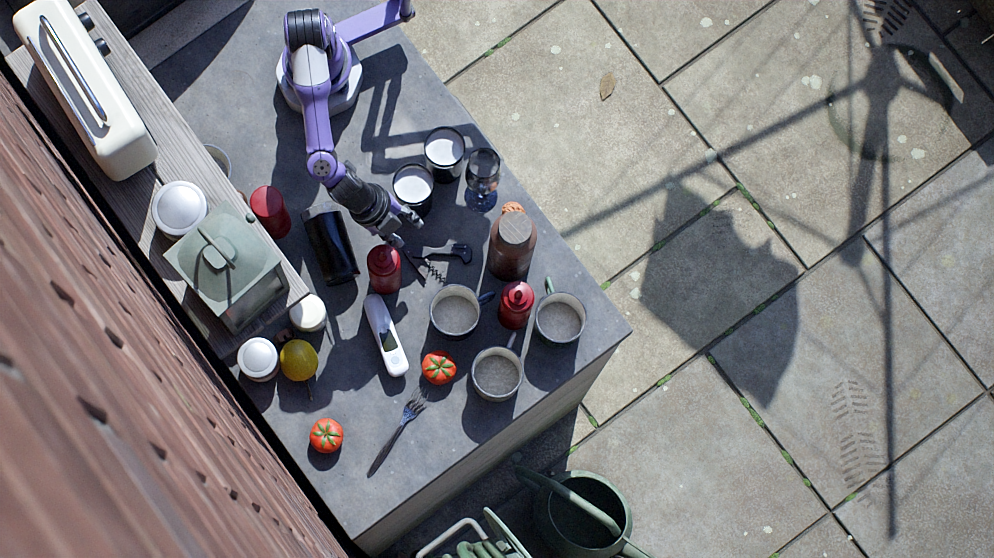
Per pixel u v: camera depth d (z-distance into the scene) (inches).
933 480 143.56
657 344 146.35
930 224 147.84
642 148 149.78
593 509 130.47
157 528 22.62
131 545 19.40
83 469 19.94
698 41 151.54
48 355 24.65
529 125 150.42
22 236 34.47
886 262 147.29
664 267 147.65
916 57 150.67
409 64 114.70
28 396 19.75
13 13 116.07
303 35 96.31
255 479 60.50
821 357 145.83
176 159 96.63
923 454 143.99
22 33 92.05
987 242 147.42
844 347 145.95
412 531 143.82
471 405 110.14
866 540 142.70
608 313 111.09
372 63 114.77
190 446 40.09
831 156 149.21
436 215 112.63
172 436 36.92
